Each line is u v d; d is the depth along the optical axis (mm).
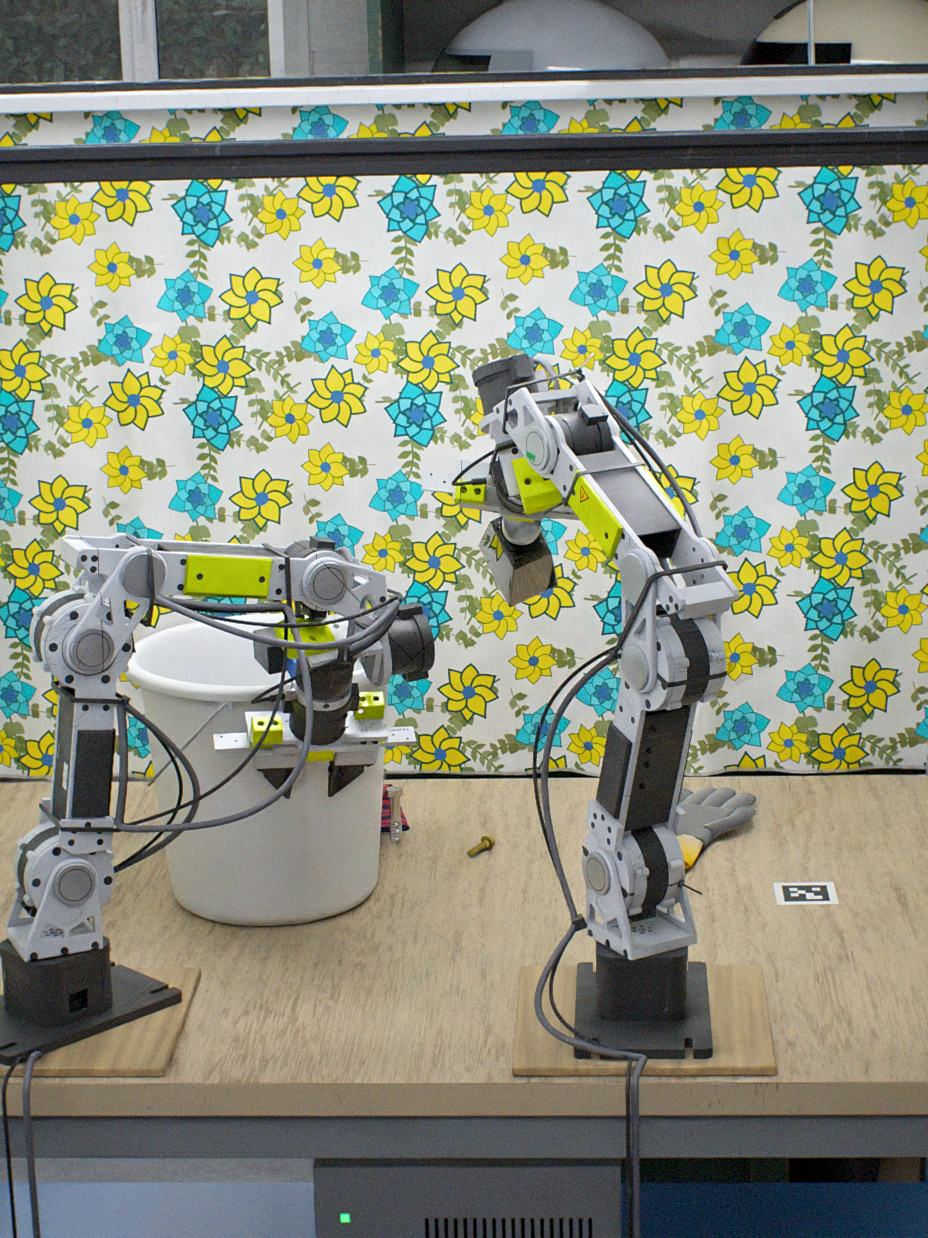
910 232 3097
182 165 2236
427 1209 2770
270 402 3198
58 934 2553
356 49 3573
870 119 3062
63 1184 3380
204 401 3195
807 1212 3256
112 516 3239
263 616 2977
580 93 2600
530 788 3237
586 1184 2753
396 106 3087
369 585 2566
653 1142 2450
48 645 2457
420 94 2609
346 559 2566
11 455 3219
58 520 3232
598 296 3125
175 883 2859
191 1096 2451
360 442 3189
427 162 2219
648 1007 2502
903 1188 3310
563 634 3252
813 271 3112
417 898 2889
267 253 3150
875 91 2585
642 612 2369
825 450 3165
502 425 2550
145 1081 2454
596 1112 2434
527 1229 2770
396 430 3187
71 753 2495
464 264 3136
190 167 2230
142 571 2467
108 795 2510
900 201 3088
